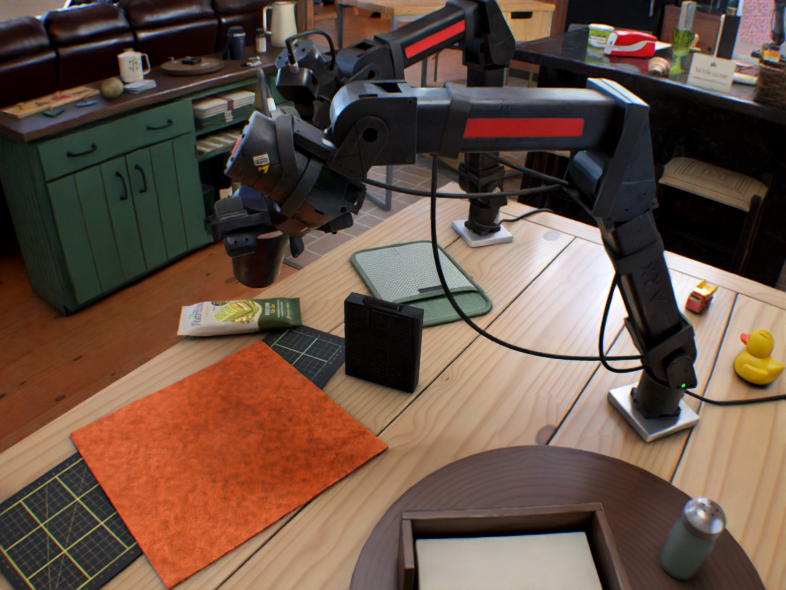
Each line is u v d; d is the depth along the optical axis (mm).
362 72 844
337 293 1013
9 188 1989
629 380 855
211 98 2417
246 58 2550
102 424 724
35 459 672
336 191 532
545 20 3031
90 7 2260
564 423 778
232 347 879
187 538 599
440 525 520
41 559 557
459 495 629
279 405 773
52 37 2146
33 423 1697
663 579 543
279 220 591
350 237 2779
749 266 2205
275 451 711
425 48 898
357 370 832
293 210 519
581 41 2359
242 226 596
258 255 715
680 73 1974
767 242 2125
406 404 798
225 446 710
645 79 1862
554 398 818
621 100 511
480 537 525
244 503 644
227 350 873
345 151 493
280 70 755
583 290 1056
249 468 685
